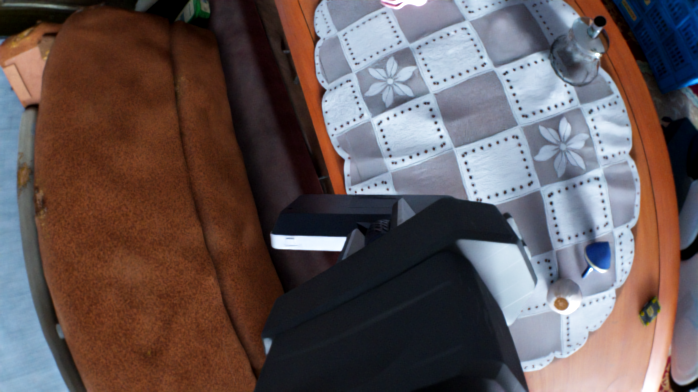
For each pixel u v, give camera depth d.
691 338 0.138
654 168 0.222
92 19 0.394
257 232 0.705
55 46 0.326
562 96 0.293
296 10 0.495
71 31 0.349
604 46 0.173
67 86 0.353
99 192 0.394
